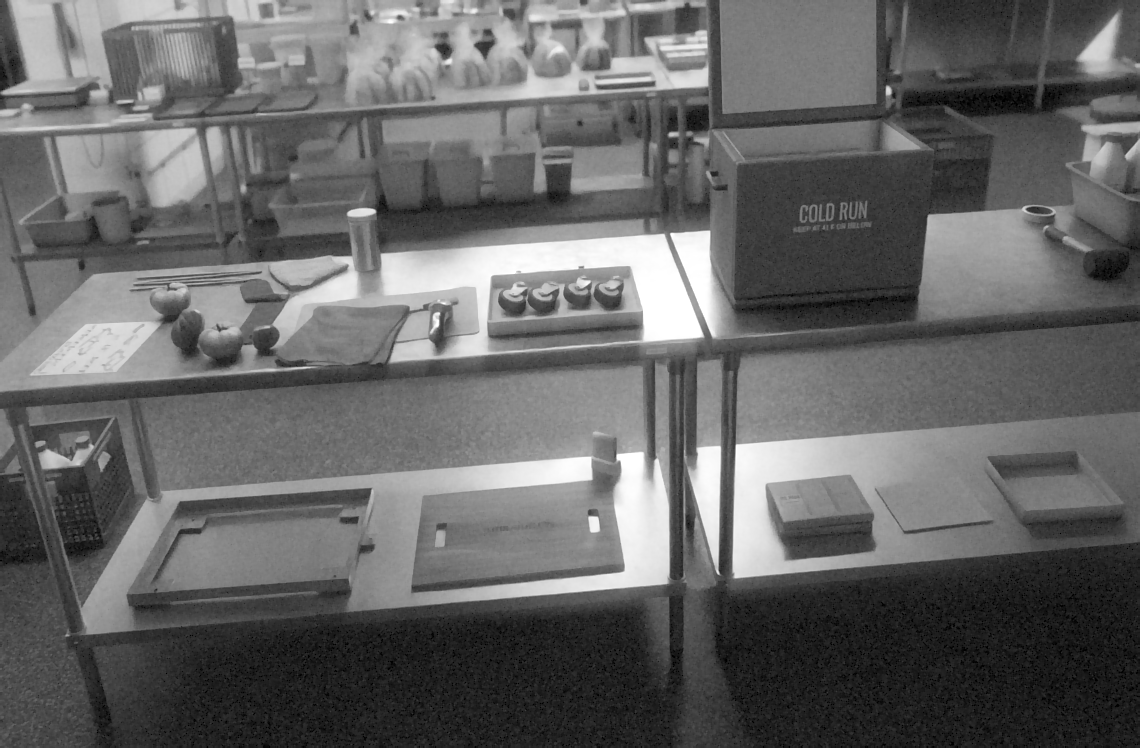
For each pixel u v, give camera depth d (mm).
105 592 2654
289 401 4158
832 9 2523
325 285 2680
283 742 2512
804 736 2447
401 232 5102
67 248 5065
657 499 2916
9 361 2339
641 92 4809
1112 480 2889
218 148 7521
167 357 2317
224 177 7385
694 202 5223
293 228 5182
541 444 3749
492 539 2759
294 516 2928
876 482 2939
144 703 2656
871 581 2954
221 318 2510
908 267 2382
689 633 2794
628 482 3003
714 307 2424
